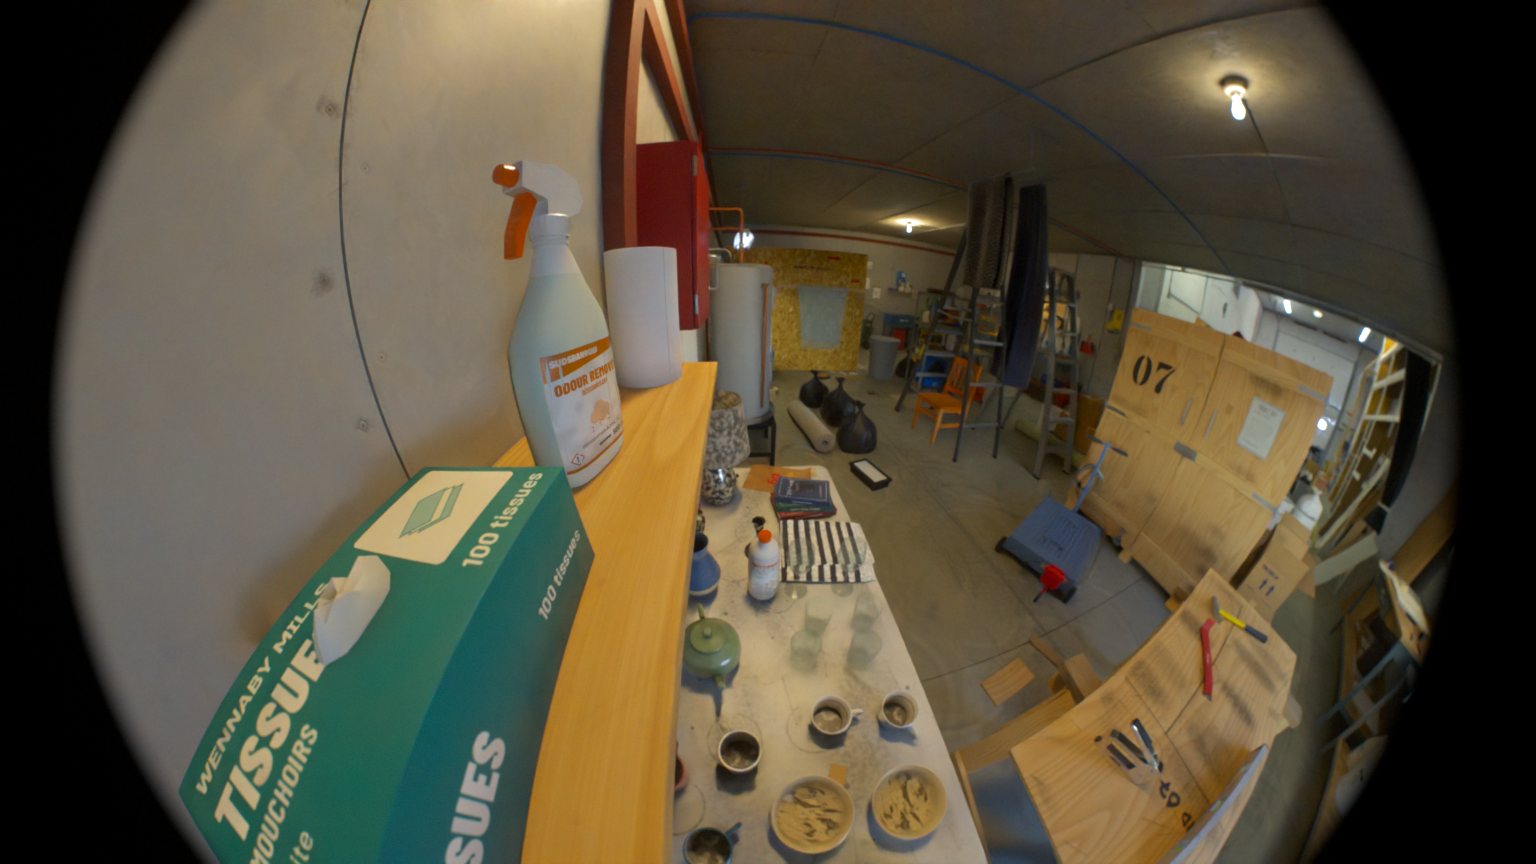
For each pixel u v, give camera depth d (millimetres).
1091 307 3934
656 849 56
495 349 292
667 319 488
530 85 230
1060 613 1259
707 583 777
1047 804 226
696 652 584
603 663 129
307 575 73
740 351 2385
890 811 326
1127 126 721
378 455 147
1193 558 875
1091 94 675
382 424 151
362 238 109
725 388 2542
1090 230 2665
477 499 129
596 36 319
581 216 461
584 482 267
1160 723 230
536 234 195
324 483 98
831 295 5173
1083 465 1928
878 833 293
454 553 96
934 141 1901
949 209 3812
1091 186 1629
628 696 115
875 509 2276
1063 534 1618
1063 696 461
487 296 268
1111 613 1136
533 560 121
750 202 4742
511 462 293
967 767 577
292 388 76
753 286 2198
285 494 68
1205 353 860
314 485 90
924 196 3468
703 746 471
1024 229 2275
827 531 1046
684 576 187
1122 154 986
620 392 493
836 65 1181
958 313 4284
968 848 220
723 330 2345
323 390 99
